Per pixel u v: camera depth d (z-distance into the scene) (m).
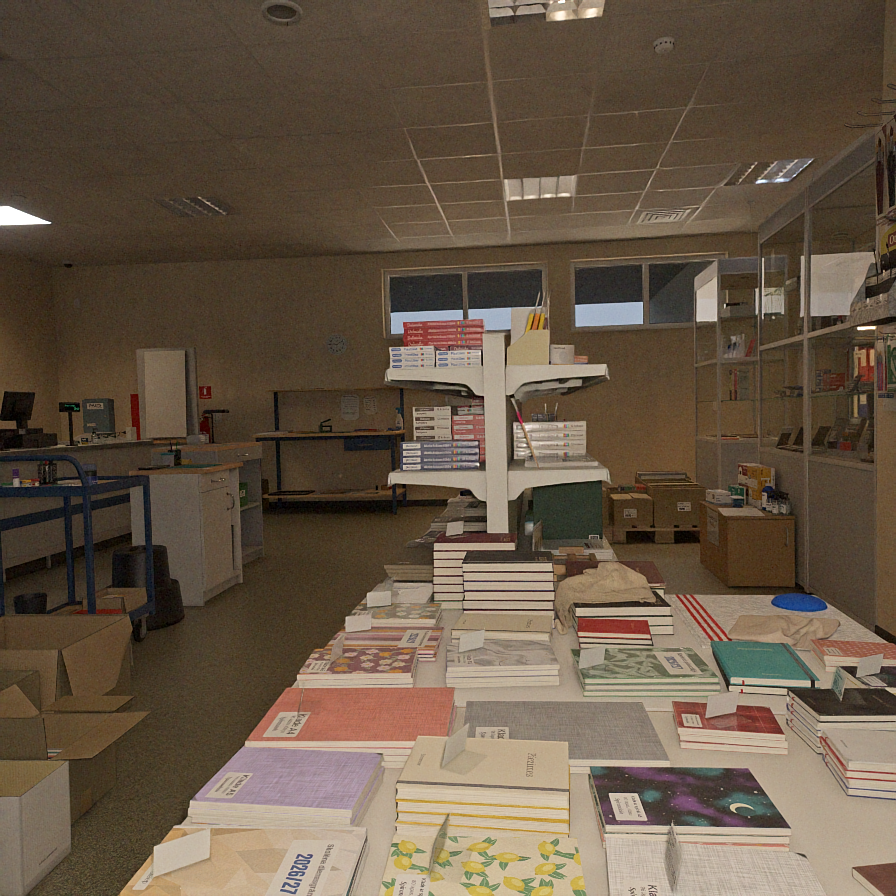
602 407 8.542
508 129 5.009
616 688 1.356
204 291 8.975
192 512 4.410
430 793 0.926
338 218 7.146
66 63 3.989
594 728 1.182
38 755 1.996
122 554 3.986
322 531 7.124
